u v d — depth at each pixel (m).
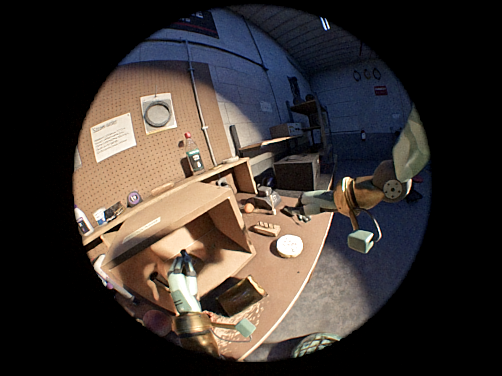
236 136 0.835
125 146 0.339
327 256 0.879
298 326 0.378
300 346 0.184
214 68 0.631
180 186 0.437
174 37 0.300
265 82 1.103
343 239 0.970
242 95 0.881
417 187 0.788
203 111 0.638
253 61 0.898
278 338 0.323
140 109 0.356
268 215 0.537
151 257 0.253
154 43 0.231
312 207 0.182
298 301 0.579
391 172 0.067
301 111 1.585
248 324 0.082
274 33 1.078
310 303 0.527
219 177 0.766
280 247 0.327
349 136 3.040
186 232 0.411
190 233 0.424
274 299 0.188
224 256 0.342
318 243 0.308
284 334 0.344
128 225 0.189
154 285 0.159
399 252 0.422
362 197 0.104
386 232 0.706
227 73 0.727
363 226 0.973
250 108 0.969
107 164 0.275
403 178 0.053
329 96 2.840
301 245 0.309
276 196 0.613
